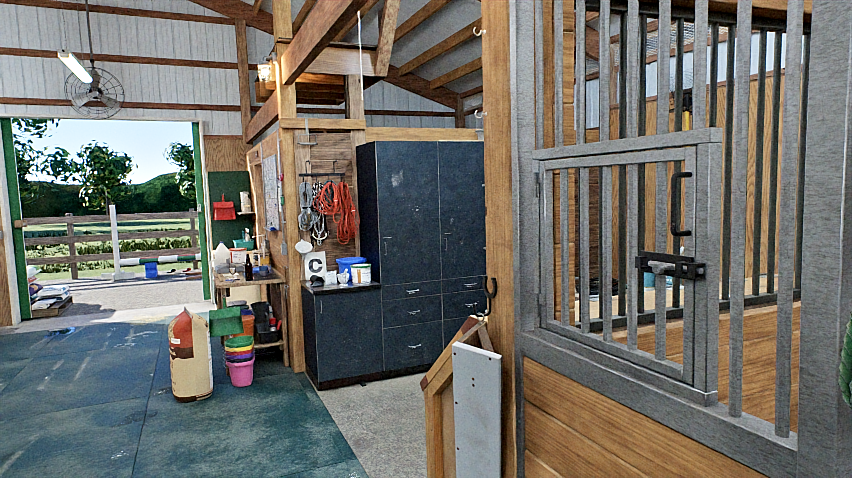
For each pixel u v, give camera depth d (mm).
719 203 897
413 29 7433
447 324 4865
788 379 801
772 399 1884
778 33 1893
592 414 1182
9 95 7208
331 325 4444
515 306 1426
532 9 1358
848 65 624
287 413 4094
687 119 5125
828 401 666
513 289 1432
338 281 4767
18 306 7396
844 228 640
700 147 895
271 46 8459
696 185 912
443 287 4822
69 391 4729
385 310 4617
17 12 7198
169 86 7934
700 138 894
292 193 4864
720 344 1761
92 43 7528
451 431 2184
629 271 1065
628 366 1078
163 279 10700
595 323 1647
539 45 1295
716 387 925
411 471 3208
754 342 1826
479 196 4902
